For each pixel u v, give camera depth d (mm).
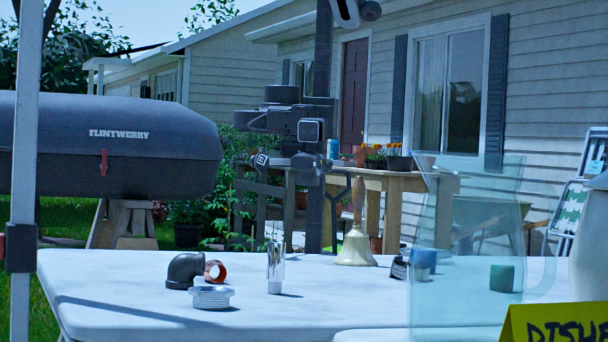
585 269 1129
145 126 3401
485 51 9172
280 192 7040
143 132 3388
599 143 7334
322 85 2428
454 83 11501
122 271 1599
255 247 7591
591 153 7399
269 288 1447
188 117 3488
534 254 8260
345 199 7195
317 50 2428
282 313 1287
